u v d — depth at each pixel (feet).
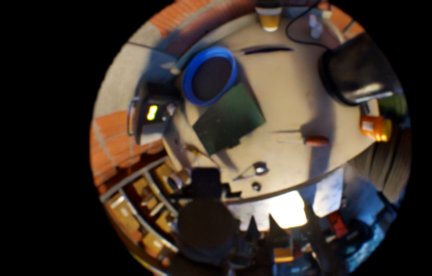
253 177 0.903
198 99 0.746
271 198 1.133
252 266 0.300
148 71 0.343
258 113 0.514
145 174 1.621
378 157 0.798
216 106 0.546
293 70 0.540
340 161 0.668
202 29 0.334
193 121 0.845
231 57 0.544
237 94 0.500
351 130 0.555
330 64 0.335
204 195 0.354
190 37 0.361
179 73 0.683
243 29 0.442
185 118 0.856
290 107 0.645
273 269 0.259
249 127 0.549
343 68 0.248
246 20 0.334
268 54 0.528
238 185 0.977
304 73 0.527
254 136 0.773
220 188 0.398
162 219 1.727
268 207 1.196
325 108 0.577
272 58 0.537
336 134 0.613
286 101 0.637
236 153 0.855
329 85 0.453
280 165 0.807
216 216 0.225
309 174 0.778
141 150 1.720
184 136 0.932
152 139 0.772
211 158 0.935
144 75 0.335
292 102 0.630
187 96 0.693
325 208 1.037
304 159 0.746
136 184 1.416
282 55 0.509
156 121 0.628
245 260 0.297
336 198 0.942
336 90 0.440
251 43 0.506
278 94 0.633
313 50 0.415
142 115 0.405
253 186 0.921
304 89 0.574
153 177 2.432
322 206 1.032
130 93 0.314
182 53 0.507
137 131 0.467
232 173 0.938
